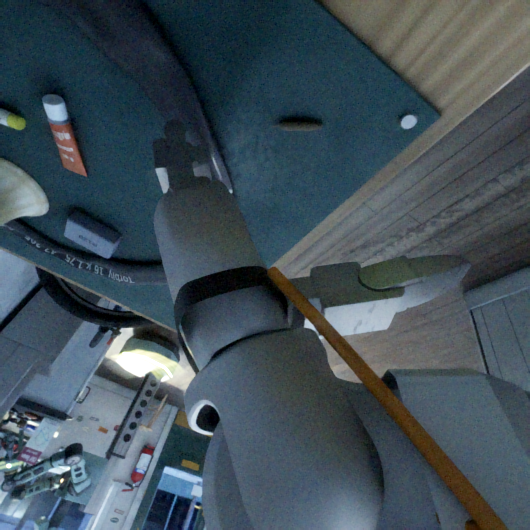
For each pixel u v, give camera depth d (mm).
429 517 70
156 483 3947
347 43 187
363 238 1420
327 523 66
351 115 217
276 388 85
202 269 110
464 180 1119
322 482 70
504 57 179
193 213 123
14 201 331
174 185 140
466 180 1117
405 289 134
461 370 90
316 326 92
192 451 4349
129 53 211
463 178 1114
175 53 208
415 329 1843
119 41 204
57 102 248
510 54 177
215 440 87
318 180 260
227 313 106
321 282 133
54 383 1712
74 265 433
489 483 69
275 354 92
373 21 180
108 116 260
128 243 385
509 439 75
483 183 1111
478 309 1429
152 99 230
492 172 1076
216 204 127
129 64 215
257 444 77
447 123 211
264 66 206
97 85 242
